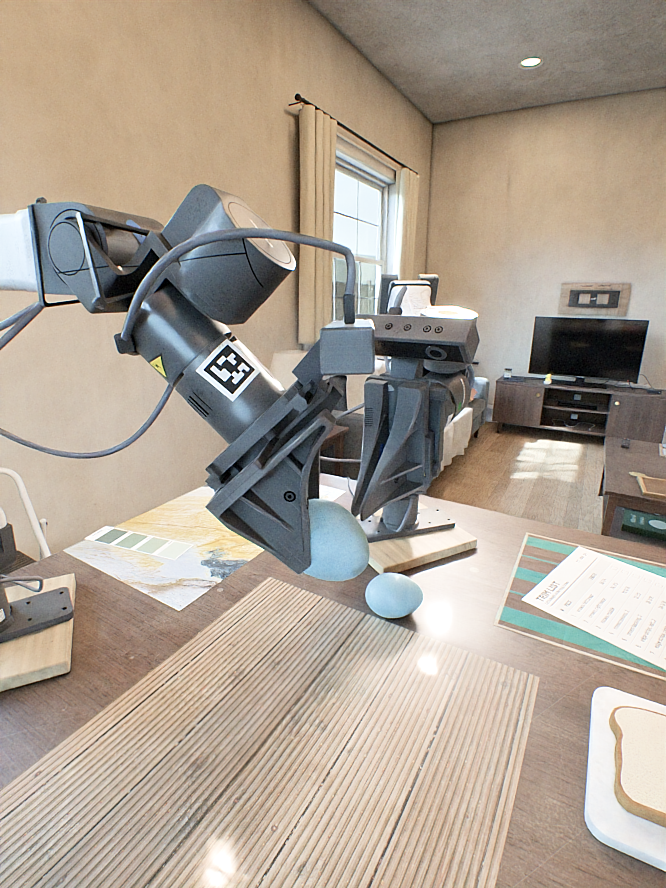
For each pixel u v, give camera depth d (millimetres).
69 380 1796
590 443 4329
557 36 2928
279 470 291
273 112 2542
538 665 516
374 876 318
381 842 341
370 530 772
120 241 278
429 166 4667
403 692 481
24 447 1684
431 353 373
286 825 353
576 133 3971
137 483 2164
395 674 506
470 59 3277
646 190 3826
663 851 318
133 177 1882
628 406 3941
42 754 406
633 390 4018
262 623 587
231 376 290
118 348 283
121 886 309
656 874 313
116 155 1799
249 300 271
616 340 3987
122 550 757
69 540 1902
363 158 3466
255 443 309
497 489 3265
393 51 3190
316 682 495
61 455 394
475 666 516
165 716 450
